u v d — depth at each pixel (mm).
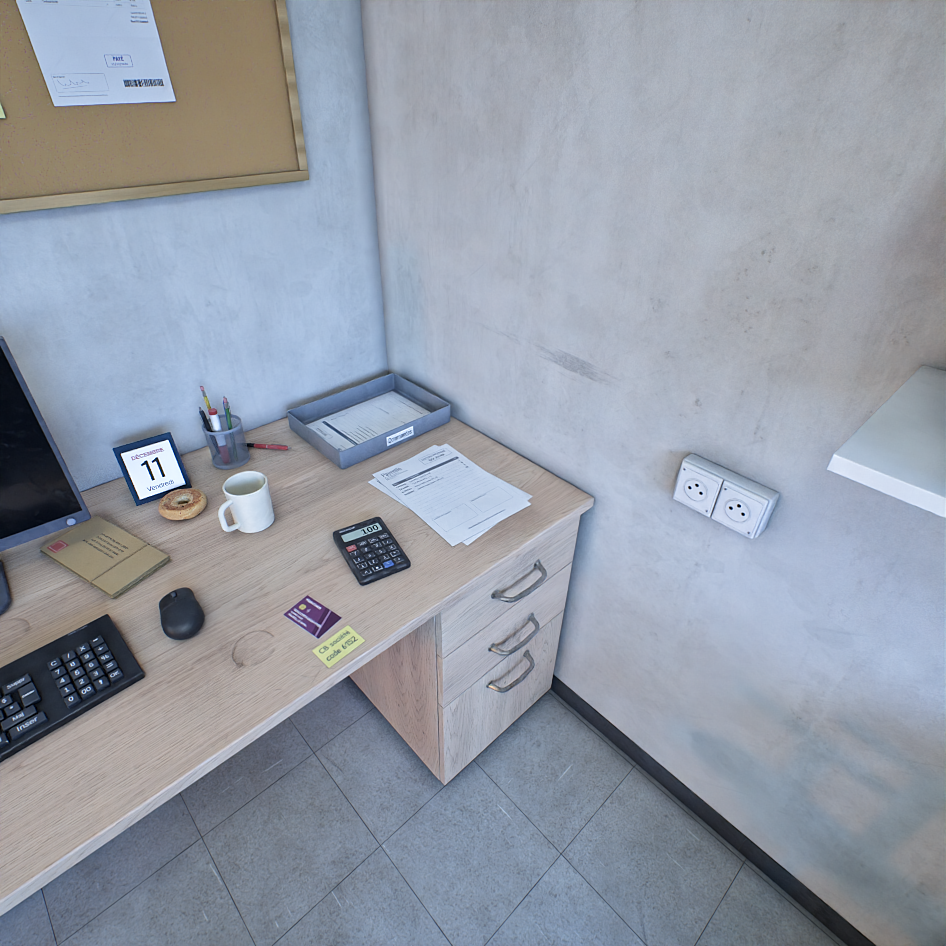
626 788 1443
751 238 793
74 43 887
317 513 1157
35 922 1200
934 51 593
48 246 988
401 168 1263
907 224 664
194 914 1216
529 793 1429
